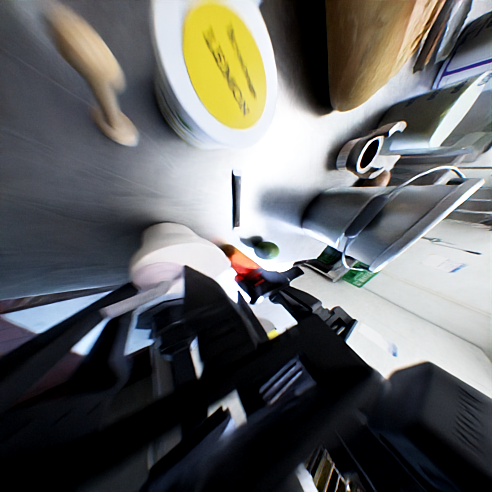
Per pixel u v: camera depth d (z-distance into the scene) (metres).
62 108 0.085
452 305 1.677
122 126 0.087
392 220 0.189
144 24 0.082
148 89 0.097
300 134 0.183
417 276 1.883
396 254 0.187
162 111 0.100
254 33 0.067
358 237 0.227
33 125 0.084
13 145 0.084
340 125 0.209
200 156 0.139
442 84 0.260
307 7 0.114
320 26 0.125
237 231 0.233
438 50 0.220
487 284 1.505
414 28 0.105
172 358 0.352
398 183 1.998
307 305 0.155
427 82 0.254
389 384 0.083
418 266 1.874
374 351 1.090
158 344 0.494
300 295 0.168
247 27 0.064
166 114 0.098
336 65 0.129
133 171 0.120
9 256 0.112
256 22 0.065
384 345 1.182
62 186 0.104
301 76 0.142
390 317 1.654
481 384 1.065
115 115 0.066
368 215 0.189
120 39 0.081
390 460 0.081
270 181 0.205
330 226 0.264
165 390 0.776
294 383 0.104
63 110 0.086
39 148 0.089
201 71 0.065
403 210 0.184
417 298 1.888
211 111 0.076
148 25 0.083
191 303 0.057
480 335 1.544
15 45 0.069
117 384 0.066
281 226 0.294
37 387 1.179
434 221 0.156
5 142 0.082
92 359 0.068
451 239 1.671
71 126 0.091
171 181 0.139
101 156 0.105
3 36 0.066
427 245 1.811
